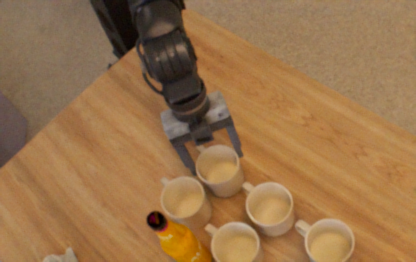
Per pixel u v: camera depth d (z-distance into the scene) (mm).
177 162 835
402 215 800
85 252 691
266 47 2051
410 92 1933
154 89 608
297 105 945
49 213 728
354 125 922
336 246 744
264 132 896
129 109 905
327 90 976
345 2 2284
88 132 857
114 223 737
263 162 852
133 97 927
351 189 828
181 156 709
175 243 584
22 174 772
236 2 2241
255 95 954
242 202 794
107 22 1391
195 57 603
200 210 700
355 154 878
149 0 621
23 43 1977
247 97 950
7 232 689
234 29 2115
